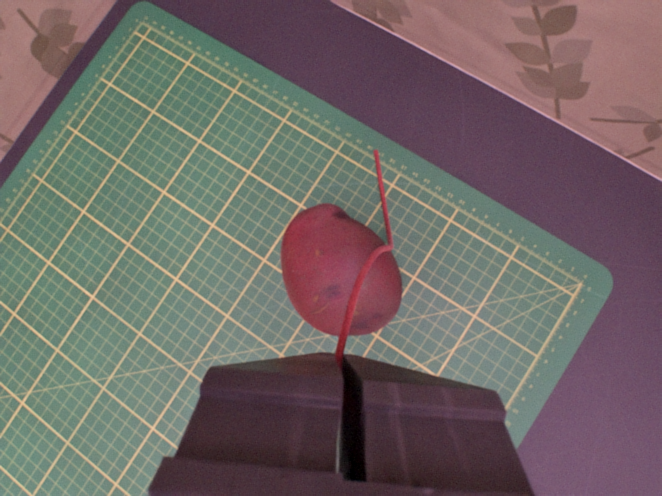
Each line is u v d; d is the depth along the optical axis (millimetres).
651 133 239
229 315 284
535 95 272
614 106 238
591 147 277
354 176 288
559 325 261
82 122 317
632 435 250
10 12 268
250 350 279
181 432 276
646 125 236
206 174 300
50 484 280
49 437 284
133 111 313
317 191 289
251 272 286
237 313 283
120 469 276
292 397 65
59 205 309
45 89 323
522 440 256
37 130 323
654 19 177
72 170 312
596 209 271
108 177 308
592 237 269
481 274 270
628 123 243
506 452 60
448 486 54
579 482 249
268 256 287
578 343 258
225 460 56
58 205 309
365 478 57
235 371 69
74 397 287
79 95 320
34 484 281
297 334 277
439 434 62
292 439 60
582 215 272
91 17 322
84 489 277
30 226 309
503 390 259
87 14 318
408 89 296
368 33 306
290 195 291
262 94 304
